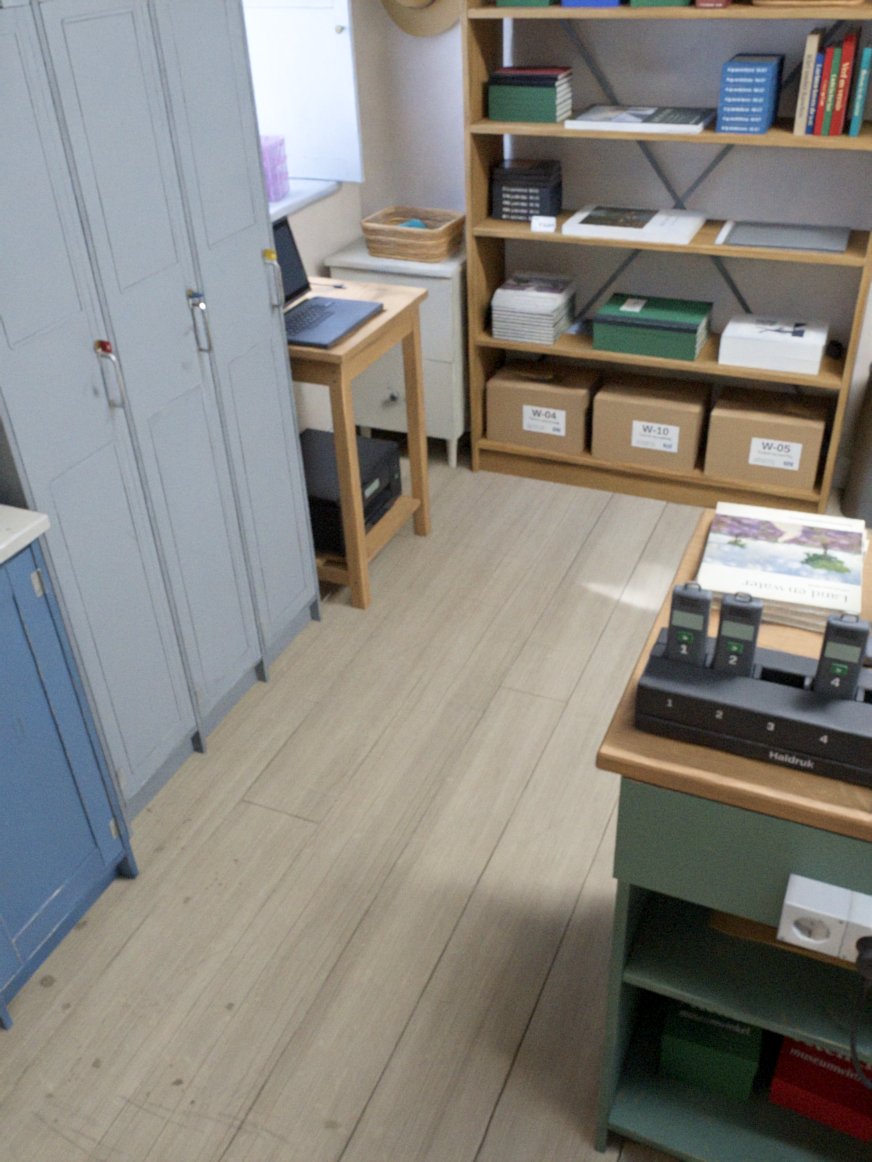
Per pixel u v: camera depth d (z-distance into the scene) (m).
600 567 3.178
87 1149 1.762
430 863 2.246
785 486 3.303
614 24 3.053
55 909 2.014
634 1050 1.768
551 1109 1.788
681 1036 1.657
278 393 2.547
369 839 2.310
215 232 2.192
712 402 3.556
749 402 3.330
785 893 1.197
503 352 3.721
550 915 2.122
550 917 2.118
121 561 2.117
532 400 3.501
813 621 1.371
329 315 2.749
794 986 1.424
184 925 2.137
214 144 2.131
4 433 1.768
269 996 1.992
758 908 1.228
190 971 2.045
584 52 3.105
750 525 1.531
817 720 1.120
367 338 2.670
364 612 3.030
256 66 3.335
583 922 2.105
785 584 1.402
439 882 2.203
